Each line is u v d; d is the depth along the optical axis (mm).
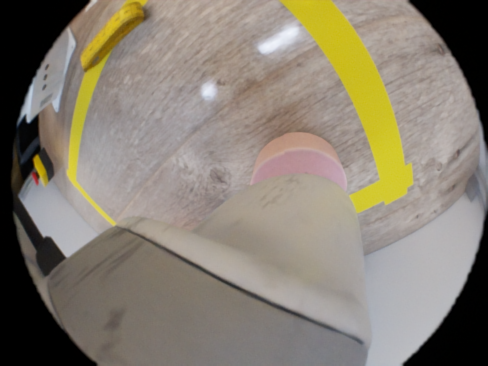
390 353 62
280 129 123
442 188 115
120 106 125
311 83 98
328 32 73
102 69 100
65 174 229
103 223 308
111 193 216
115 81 109
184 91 114
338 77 91
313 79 96
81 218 352
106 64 97
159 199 196
